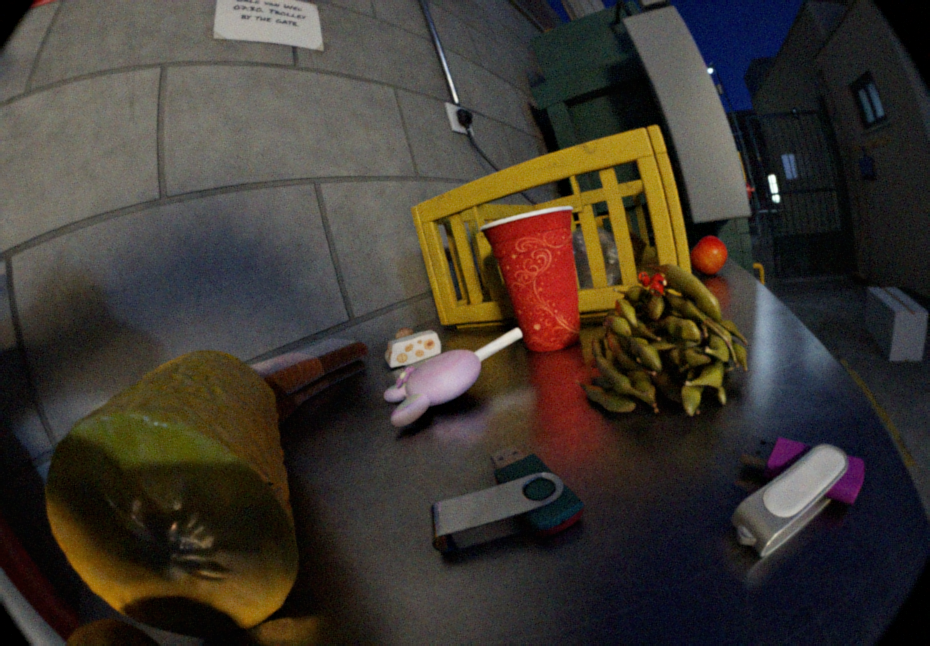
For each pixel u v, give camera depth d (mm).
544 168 273
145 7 139
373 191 496
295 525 111
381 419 205
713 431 98
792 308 1731
